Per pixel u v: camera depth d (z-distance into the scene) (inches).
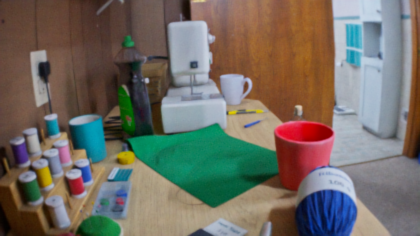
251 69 63.43
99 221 13.45
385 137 99.76
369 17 94.26
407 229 47.89
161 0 61.66
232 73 62.92
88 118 25.89
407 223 49.79
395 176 70.68
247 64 62.96
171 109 29.62
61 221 14.08
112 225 13.43
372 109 102.04
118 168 22.67
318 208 11.75
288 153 17.30
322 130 19.33
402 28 87.22
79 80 30.71
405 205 56.38
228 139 28.40
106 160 24.91
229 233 14.37
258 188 19.14
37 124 20.40
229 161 23.54
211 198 18.21
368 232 12.98
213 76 62.37
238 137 28.96
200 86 38.79
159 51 64.97
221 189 19.25
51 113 21.75
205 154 25.18
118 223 14.36
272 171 21.28
